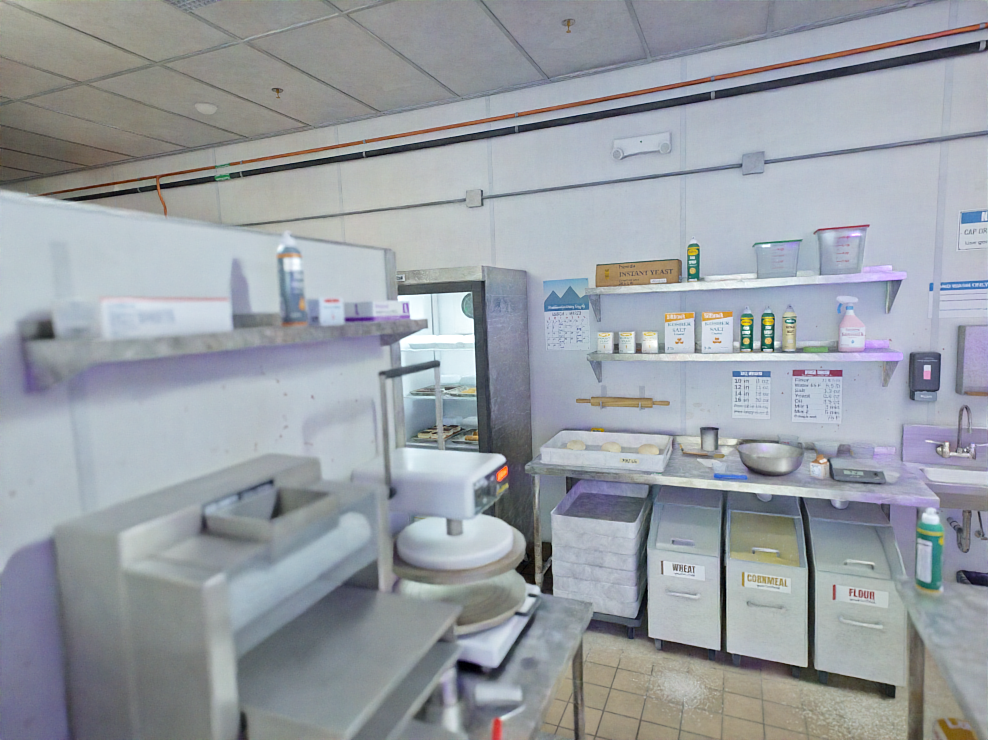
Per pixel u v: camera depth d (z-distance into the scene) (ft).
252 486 4.297
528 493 12.811
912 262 9.991
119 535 3.410
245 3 8.622
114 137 14.688
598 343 11.334
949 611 5.528
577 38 10.106
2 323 3.564
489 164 12.716
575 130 11.922
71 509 3.926
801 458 9.181
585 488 12.227
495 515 11.087
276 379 5.604
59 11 8.753
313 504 4.032
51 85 11.422
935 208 9.792
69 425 3.908
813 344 10.677
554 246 12.365
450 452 6.557
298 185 14.774
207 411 4.889
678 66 11.047
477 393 10.717
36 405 3.730
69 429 3.908
